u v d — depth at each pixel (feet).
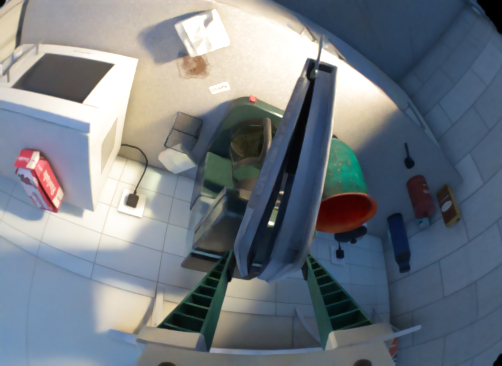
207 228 1.600
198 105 2.192
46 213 2.005
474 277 2.058
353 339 0.243
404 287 3.358
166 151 2.630
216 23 1.440
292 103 0.613
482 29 1.468
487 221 2.093
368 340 0.234
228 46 1.697
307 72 0.757
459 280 2.333
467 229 2.473
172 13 1.431
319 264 0.493
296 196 0.531
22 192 1.922
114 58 1.599
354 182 1.854
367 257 3.778
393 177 2.826
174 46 1.686
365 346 0.202
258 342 2.371
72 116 1.192
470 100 2.552
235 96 2.101
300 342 2.552
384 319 3.282
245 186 1.773
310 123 0.600
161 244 2.493
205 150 2.547
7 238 1.600
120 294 2.048
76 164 1.533
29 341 1.229
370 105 2.023
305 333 2.643
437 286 2.714
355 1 3.157
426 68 3.652
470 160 2.606
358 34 3.791
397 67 4.199
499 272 1.564
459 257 2.485
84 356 1.515
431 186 2.898
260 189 0.525
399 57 3.970
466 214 2.556
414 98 4.032
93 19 1.340
